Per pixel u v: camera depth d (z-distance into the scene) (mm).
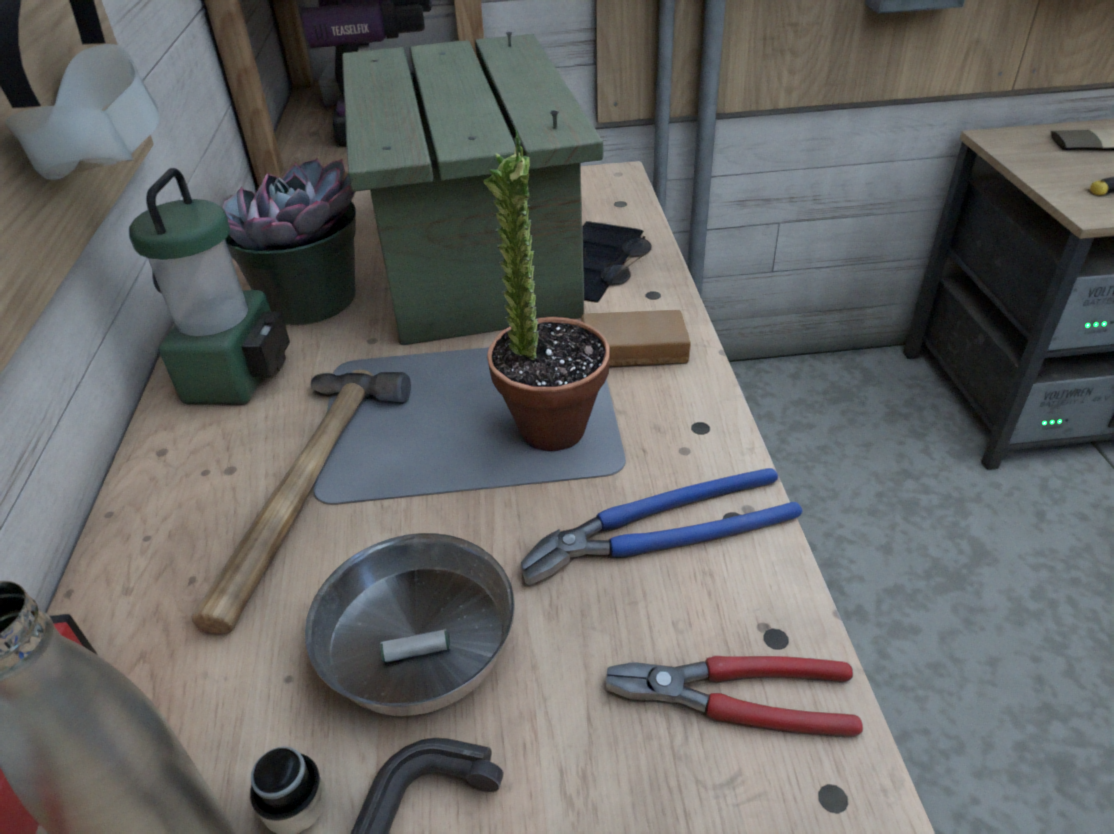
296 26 1642
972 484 1971
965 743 1489
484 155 778
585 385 717
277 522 701
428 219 841
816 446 2090
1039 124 2009
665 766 552
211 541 719
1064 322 1742
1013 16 1818
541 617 646
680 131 1925
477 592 652
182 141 1081
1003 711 1533
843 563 1807
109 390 819
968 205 2031
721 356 892
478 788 541
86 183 767
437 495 751
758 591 657
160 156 1004
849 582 1768
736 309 2261
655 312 908
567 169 839
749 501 730
